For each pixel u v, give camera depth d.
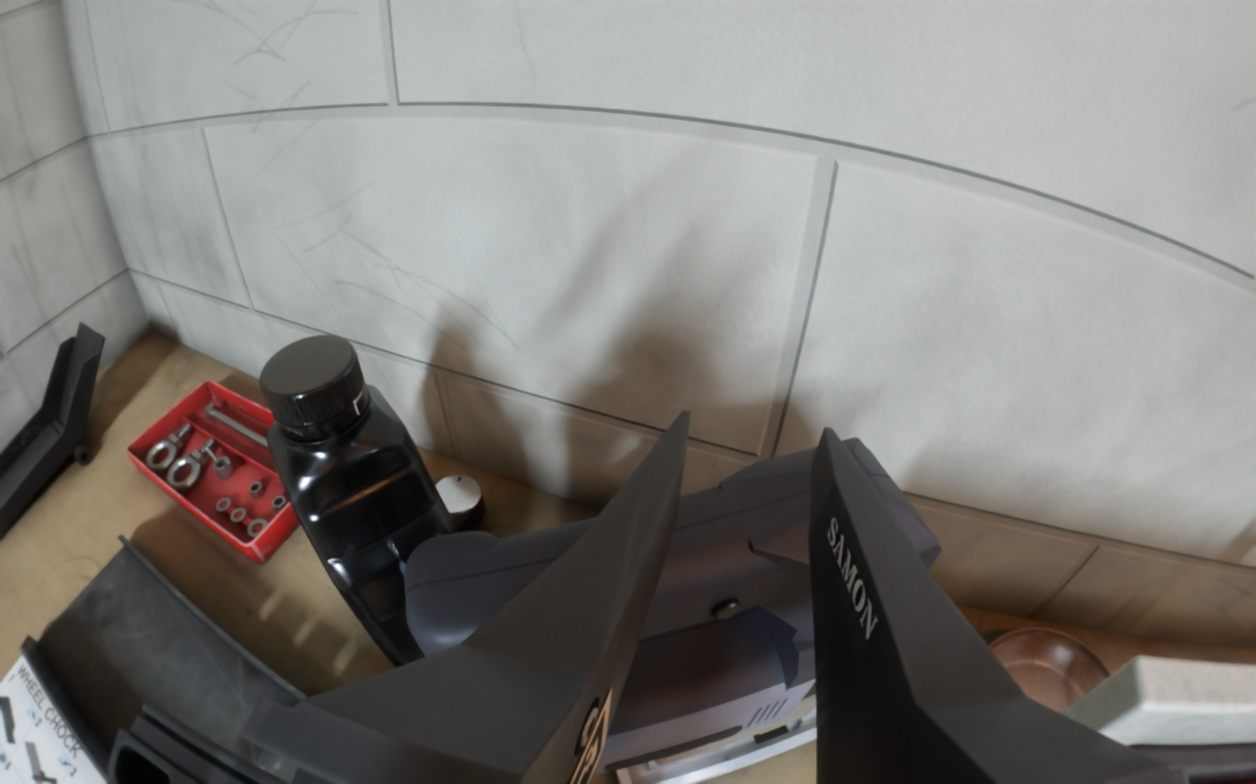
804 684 0.194
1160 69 0.145
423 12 0.263
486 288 0.360
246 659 0.288
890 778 0.054
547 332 0.361
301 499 0.198
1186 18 0.126
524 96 0.274
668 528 0.093
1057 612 0.329
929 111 0.206
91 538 0.368
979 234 0.226
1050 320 0.231
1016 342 0.245
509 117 0.284
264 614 0.346
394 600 0.222
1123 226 0.190
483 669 0.055
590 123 0.271
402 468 0.224
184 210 0.457
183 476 0.442
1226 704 0.076
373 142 0.326
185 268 0.517
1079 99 0.172
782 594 0.168
